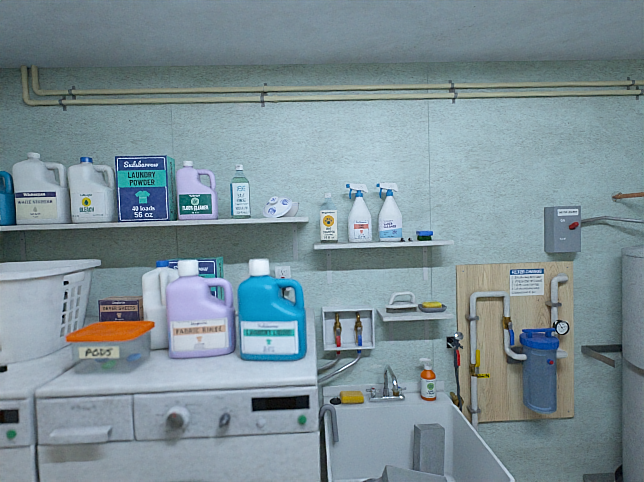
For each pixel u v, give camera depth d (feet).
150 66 5.247
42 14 3.921
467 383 5.520
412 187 5.450
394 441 5.113
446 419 5.146
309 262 5.430
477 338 5.502
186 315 3.240
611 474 5.651
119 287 5.338
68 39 4.448
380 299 5.489
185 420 2.692
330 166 5.393
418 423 5.131
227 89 5.214
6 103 5.190
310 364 3.051
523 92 5.378
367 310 5.458
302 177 5.383
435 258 5.500
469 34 4.622
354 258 5.453
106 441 2.661
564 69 5.476
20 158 5.223
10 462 2.733
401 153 5.427
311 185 5.392
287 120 5.347
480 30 4.532
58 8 3.824
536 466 5.673
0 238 5.211
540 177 5.519
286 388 2.789
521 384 5.553
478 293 5.337
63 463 2.748
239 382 2.774
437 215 5.479
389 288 5.489
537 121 5.488
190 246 5.356
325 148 5.382
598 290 5.614
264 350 3.130
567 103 5.496
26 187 4.378
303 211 5.401
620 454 5.718
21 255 5.260
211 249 5.369
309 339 3.712
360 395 5.246
